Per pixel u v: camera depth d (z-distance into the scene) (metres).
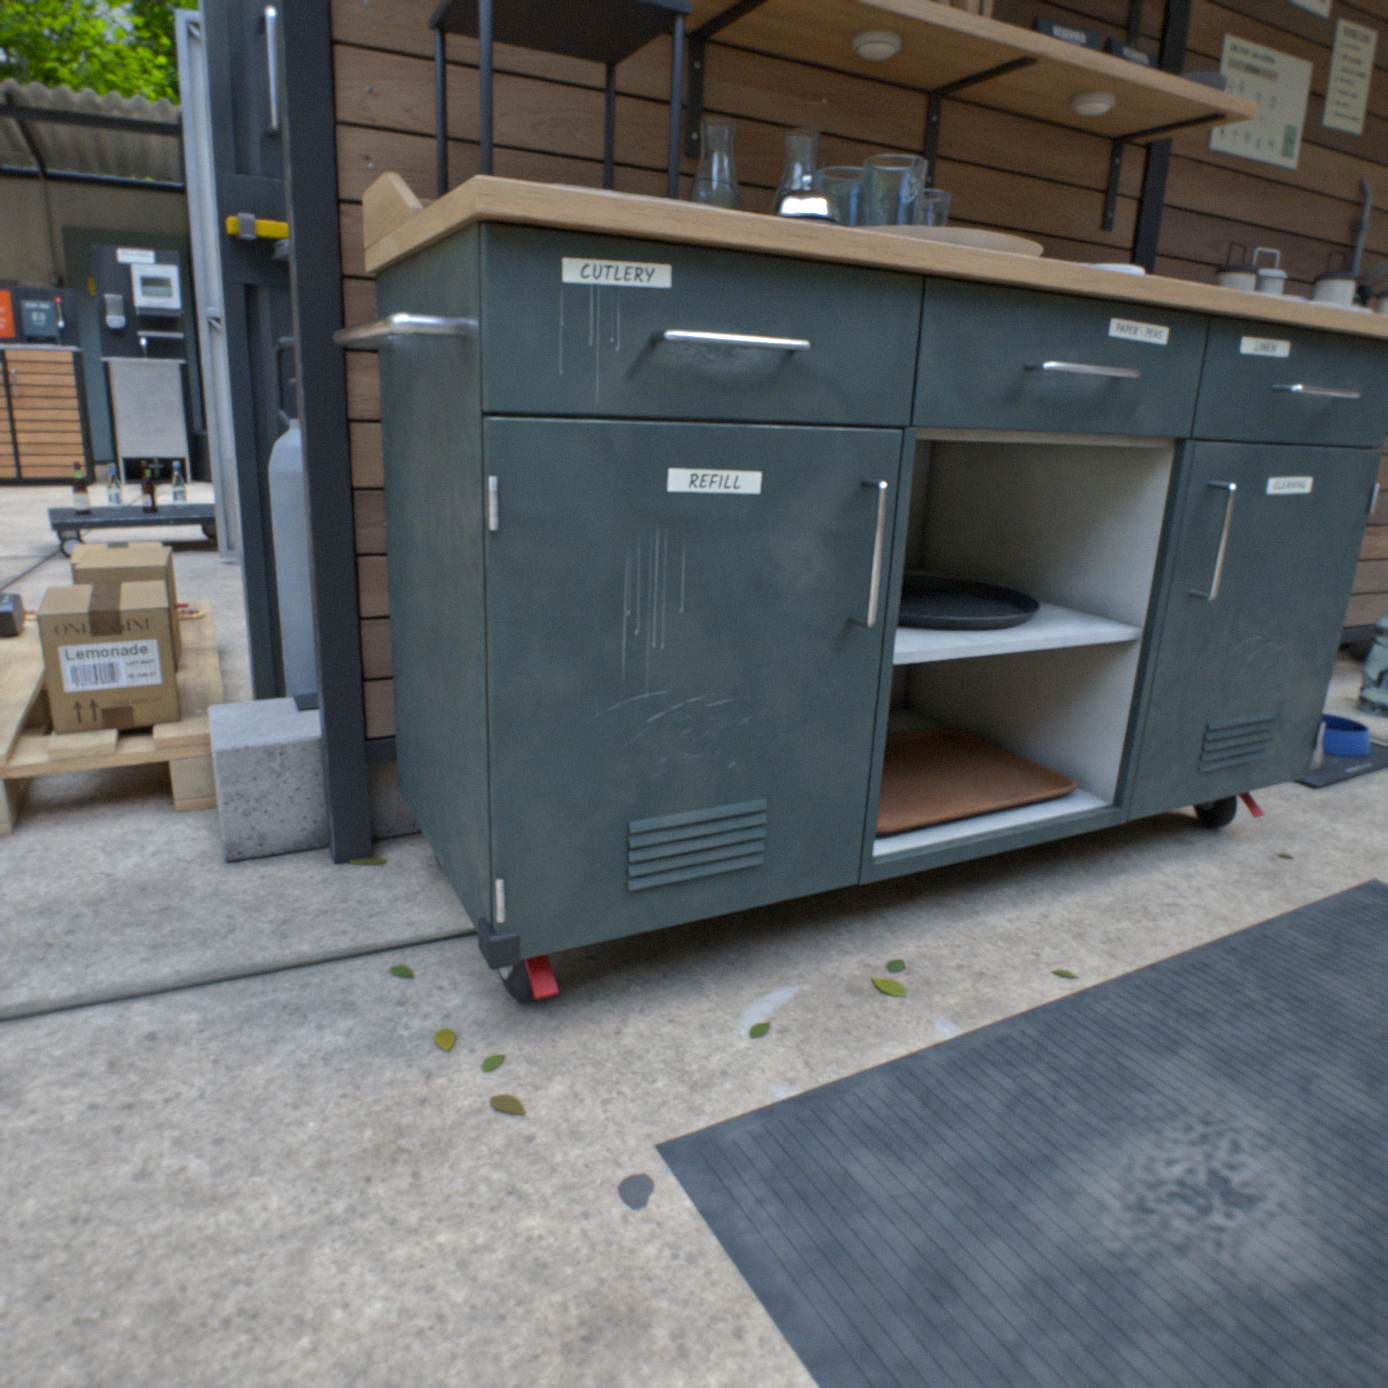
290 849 1.581
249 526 2.036
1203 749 1.559
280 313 1.966
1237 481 1.420
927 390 1.118
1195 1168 0.991
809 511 1.090
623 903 1.120
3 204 7.776
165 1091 1.040
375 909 1.431
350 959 1.303
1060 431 1.231
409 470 1.224
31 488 6.403
